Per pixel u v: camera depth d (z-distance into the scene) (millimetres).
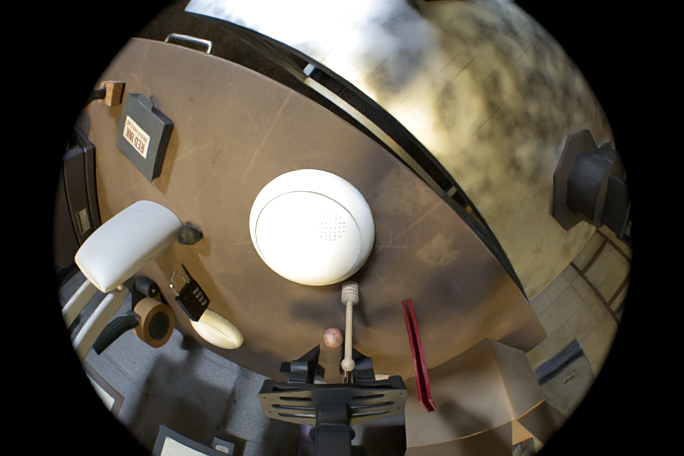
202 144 158
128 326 205
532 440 329
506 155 196
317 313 279
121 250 121
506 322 293
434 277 231
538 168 194
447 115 184
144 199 193
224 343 318
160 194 189
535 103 144
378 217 193
